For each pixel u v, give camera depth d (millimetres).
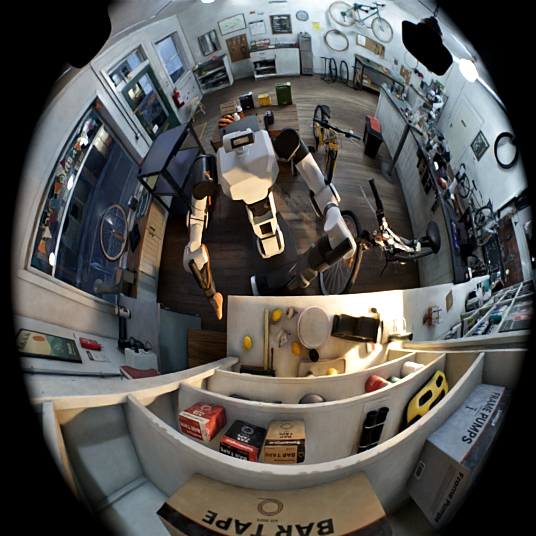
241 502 104
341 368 947
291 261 1795
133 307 1203
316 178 720
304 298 1070
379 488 93
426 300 903
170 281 2150
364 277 1818
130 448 141
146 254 1854
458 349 268
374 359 920
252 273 2005
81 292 778
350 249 510
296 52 2132
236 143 572
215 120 2757
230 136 555
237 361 1013
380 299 991
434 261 1272
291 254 1809
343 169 2124
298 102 2559
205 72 2537
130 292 1593
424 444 88
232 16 1180
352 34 1293
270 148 667
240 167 663
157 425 172
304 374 975
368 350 917
